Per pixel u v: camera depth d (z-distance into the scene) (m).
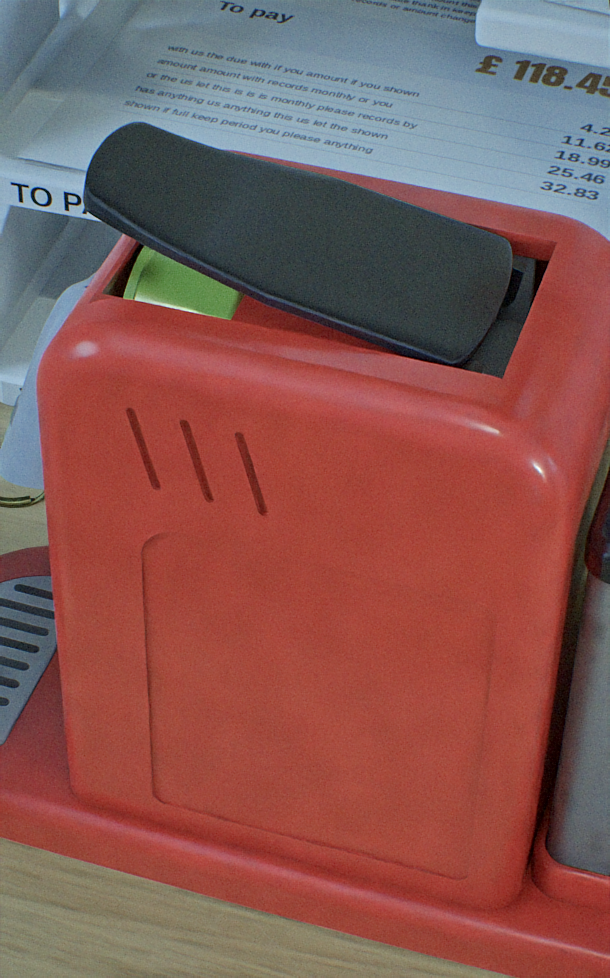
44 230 0.824
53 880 0.641
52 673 0.677
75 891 0.638
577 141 0.749
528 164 0.737
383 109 0.762
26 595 0.701
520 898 0.614
